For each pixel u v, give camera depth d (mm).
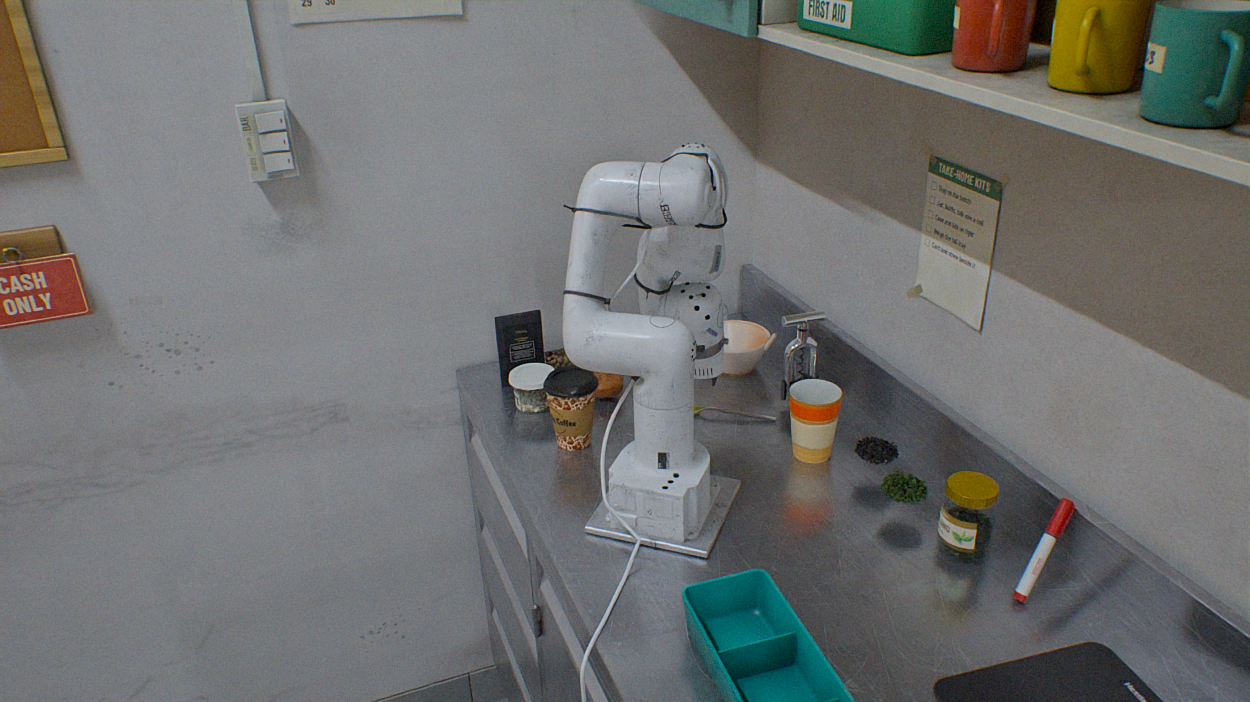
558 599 1298
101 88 1406
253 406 1689
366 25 1502
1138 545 1115
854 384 1599
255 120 1468
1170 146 736
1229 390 996
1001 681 1048
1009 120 1212
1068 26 863
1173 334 1046
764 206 1856
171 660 1836
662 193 1234
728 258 1921
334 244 1624
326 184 1578
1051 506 1217
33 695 1762
